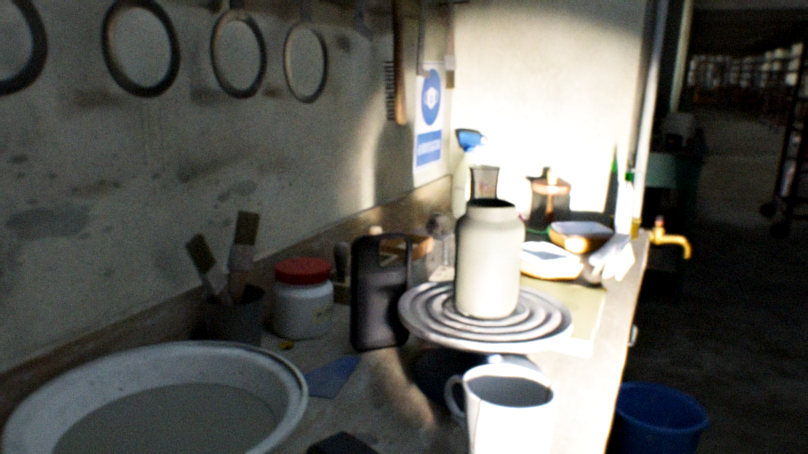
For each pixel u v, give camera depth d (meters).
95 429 0.601
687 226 3.167
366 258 0.850
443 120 1.677
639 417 1.974
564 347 0.896
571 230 1.445
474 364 0.783
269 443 0.522
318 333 0.916
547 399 0.610
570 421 0.725
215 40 0.758
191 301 0.827
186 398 0.659
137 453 0.567
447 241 1.442
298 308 0.895
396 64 1.215
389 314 0.886
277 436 0.532
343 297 1.043
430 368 0.803
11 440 0.527
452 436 0.687
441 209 1.696
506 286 0.743
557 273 1.169
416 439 0.680
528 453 0.572
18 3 0.535
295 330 0.904
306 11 0.929
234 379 0.684
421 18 1.315
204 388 0.680
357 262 0.835
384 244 1.308
